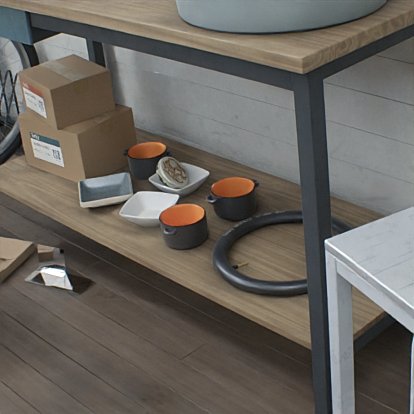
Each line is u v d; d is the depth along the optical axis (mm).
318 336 1830
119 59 3000
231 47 1618
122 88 3056
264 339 2293
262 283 2070
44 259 2694
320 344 1836
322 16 1609
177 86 2826
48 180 2744
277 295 2073
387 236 1263
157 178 2589
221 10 1633
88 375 2239
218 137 2779
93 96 2664
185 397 2127
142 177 2654
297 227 2332
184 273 2199
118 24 1843
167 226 2263
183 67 2765
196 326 2375
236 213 2375
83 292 2578
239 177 2450
